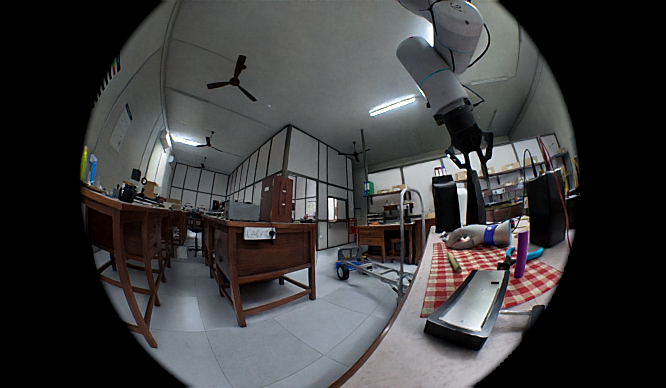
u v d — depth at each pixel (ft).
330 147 17.422
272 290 4.534
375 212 11.458
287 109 10.889
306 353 1.588
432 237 1.823
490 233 0.668
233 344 1.327
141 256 1.250
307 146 14.388
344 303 3.863
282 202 4.019
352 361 1.345
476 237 0.775
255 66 6.461
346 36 5.064
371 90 8.938
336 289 5.005
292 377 0.863
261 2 2.544
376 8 3.196
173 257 4.487
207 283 3.640
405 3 0.377
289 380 0.775
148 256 1.422
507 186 4.575
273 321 2.617
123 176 2.695
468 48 0.346
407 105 9.969
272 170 13.074
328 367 1.203
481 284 0.254
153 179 8.310
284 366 1.120
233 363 0.792
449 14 0.201
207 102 8.148
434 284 0.488
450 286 0.415
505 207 1.473
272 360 1.219
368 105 10.513
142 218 1.421
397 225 8.102
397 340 0.216
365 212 22.541
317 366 1.224
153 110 4.694
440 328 0.176
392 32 4.419
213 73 5.939
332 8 3.434
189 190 19.896
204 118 9.987
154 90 3.594
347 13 3.690
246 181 17.902
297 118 12.140
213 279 4.155
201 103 8.130
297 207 27.063
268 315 2.856
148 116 4.284
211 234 4.804
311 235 4.682
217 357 0.752
